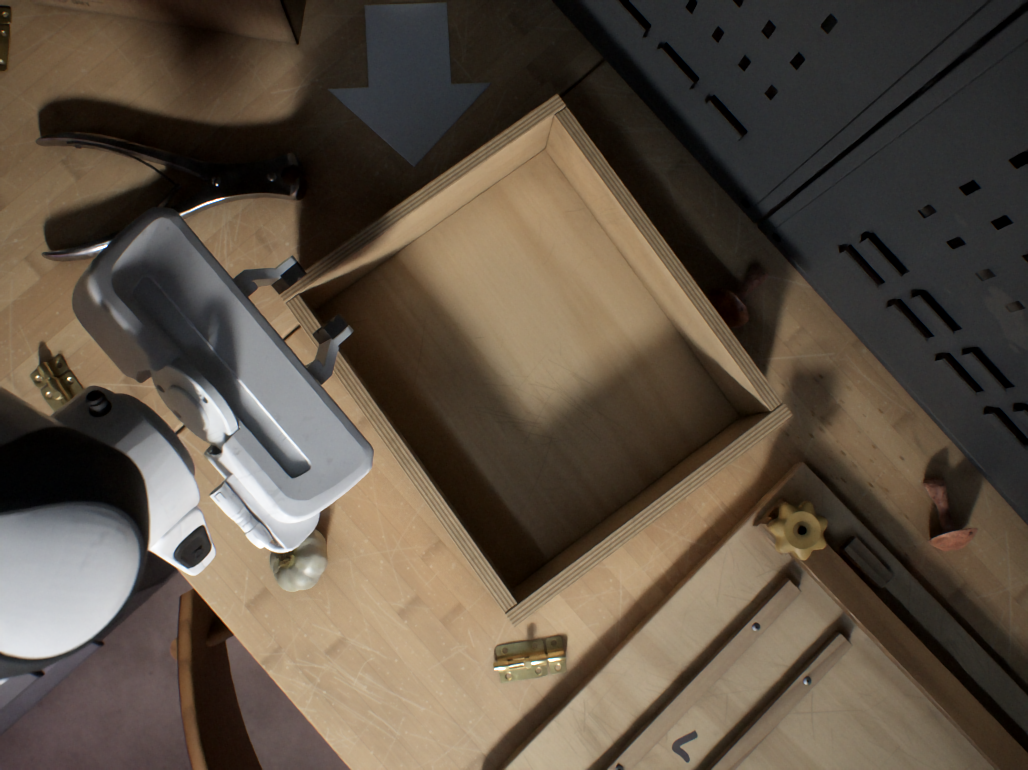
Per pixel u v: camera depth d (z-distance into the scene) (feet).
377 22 2.649
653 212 2.643
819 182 2.205
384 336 2.518
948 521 2.547
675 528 2.569
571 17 2.648
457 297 2.537
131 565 1.274
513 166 2.534
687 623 2.490
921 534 2.600
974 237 1.880
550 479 2.506
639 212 2.322
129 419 1.650
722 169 2.565
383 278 2.532
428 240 2.546
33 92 2.590
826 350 2.632
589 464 2.514
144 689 5.459
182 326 1.817
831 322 2.640
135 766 5.420
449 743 2.491
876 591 2.521
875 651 2.507
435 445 2.499
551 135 2.455
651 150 2.659
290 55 2.633
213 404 1.772
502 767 2.453
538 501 2.499
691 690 2.443
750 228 2.652
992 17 1.450
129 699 5.451
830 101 1.945
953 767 2.490
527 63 2.664
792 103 2.063
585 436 2.520
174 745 5.440
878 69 1.752
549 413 2.521
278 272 1.972
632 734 2.458
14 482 1.138
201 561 1.896
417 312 2.528
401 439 2.247
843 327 2.640
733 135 2.336
